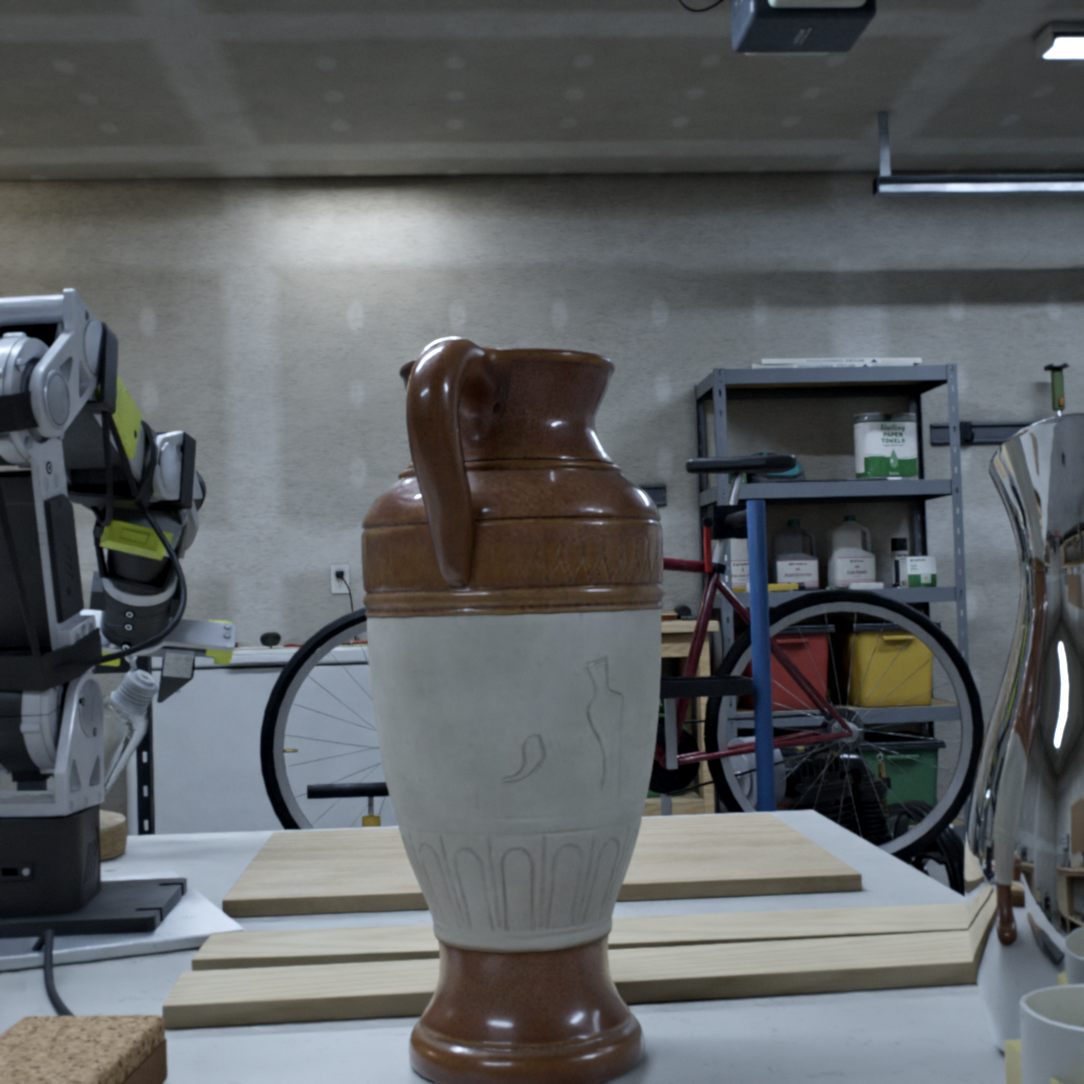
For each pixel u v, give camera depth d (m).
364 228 5.862
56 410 0.903
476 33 4.415
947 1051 0.633
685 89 4.961
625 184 5.933
